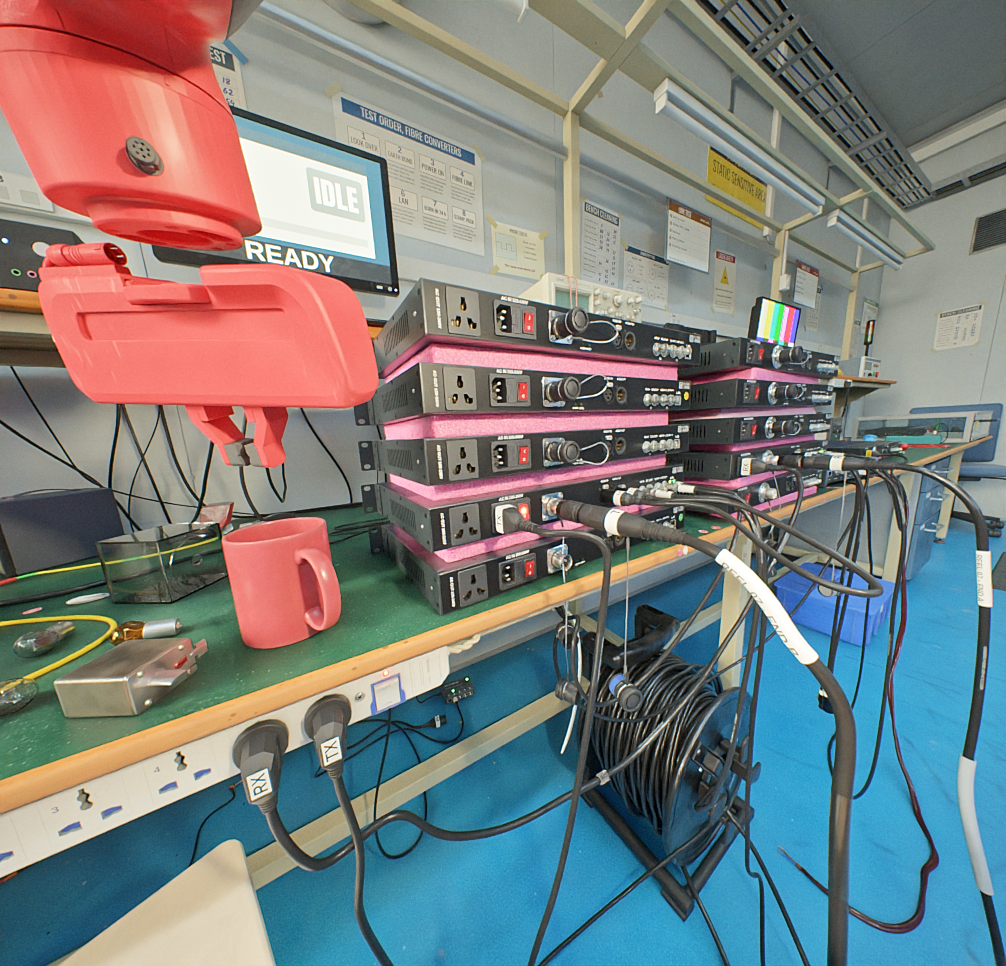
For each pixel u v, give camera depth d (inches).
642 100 51.24
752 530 14.90
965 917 22.20
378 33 33.39
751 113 65.13
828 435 68.72
